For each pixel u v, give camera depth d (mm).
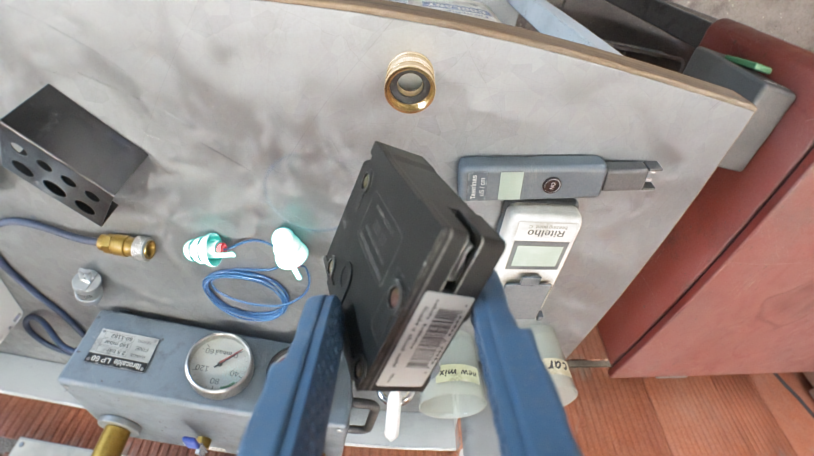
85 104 250
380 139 280
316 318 122
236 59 237
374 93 257
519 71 249
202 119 264
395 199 128
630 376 503
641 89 256
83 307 416
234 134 273
